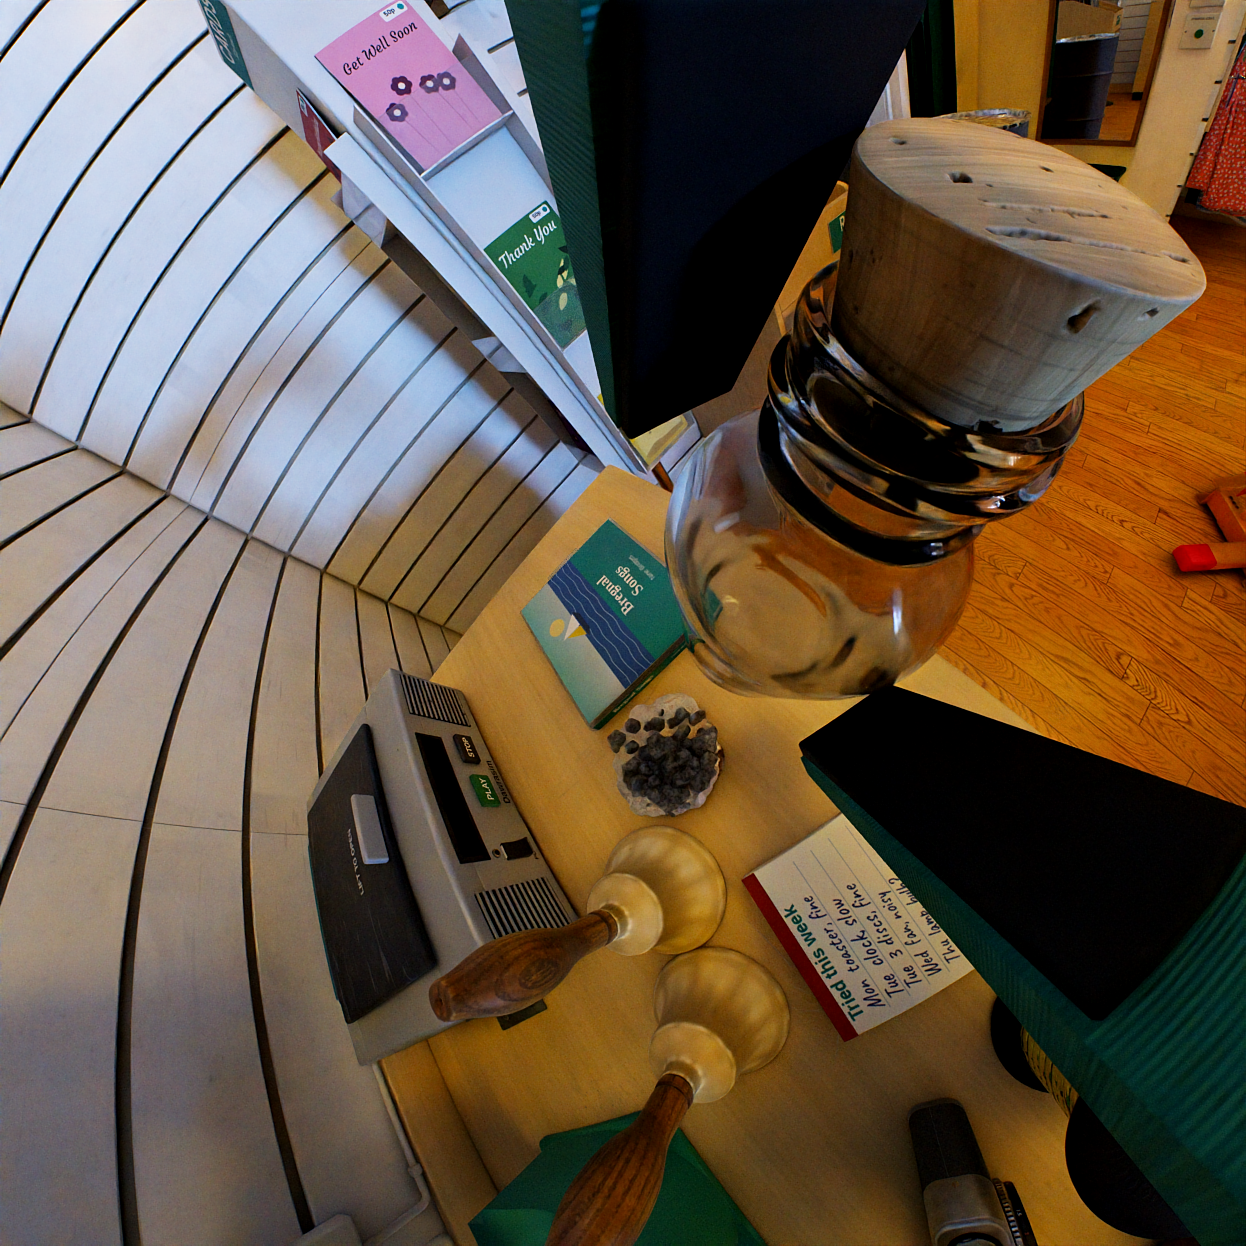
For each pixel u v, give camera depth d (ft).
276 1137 0.309
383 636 2.631
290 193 1.034
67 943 0.281
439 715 0.944
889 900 0.419
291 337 1.540
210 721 1.040
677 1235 0.212
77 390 0.877
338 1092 0.478
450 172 0.817
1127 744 1.437
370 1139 0.421
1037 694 1.983
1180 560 1.344
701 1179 0.311
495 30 0.850
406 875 0.621
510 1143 0.492
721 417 3.390
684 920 0.523
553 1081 0.541
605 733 0.849
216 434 1.561
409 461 2.502
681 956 0.556
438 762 0.791
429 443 2.512
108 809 0.544
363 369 1.926
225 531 1.851
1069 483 2.164
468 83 0.593
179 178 0.662
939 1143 0.184
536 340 1.446
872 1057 0.333
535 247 1.150
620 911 0.477
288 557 2.307
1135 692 1.490
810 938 0.454
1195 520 1.341
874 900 0.431
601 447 2.045
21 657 0.492
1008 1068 0.218
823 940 0.443
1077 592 1.961
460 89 0.599
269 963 0.635
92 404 0.982
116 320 0.854
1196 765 1.048
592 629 0.940
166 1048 0.302
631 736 0.750
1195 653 1.223
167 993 0.386
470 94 0.622
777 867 0.532
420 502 2.746
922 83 1.678
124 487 1.231
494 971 0.273
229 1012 0.462
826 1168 0.261
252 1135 0.283
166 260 0.864
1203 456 1.305
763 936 0.517
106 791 0.565
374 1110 0.489
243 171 0.835
